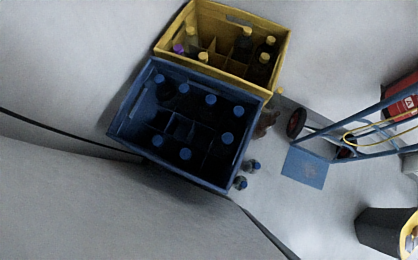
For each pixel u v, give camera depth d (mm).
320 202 998
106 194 248
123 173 449
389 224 618
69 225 120
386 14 300
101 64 399
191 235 254
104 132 531
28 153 184
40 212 105
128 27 427
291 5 490
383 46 398
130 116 547
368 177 1025
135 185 397
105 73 429
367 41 430
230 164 541
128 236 165
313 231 950
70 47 283
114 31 385
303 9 480
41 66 234
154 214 275
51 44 235
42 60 231
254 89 514
